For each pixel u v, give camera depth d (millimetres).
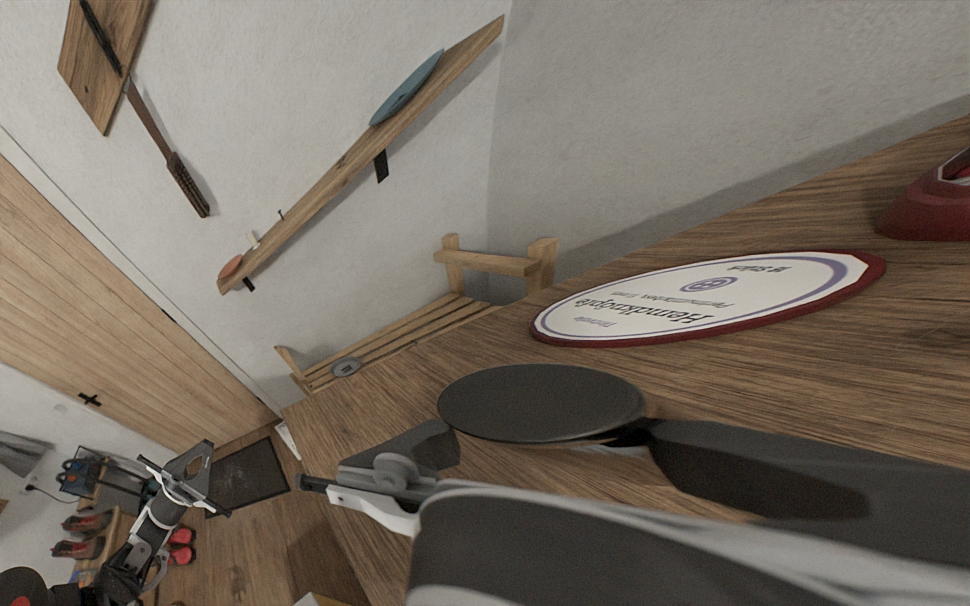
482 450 395
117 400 1459
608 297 414
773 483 110
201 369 1286
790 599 71
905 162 387
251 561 1225
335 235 863
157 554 388
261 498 1363
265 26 620
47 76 660
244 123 693
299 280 962
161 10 608
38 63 651
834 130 514
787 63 506
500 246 884
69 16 602
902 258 349
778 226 396
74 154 732
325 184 711
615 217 680
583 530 80
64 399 1430
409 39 646
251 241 820
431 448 160
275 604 1073
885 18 468
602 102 610
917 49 468
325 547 1052
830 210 387
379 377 552
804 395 322
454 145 751
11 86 673
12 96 681
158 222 829
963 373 305
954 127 389
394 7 624
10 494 1520
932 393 304
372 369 574
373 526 422
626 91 588
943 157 379
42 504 1610
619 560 73
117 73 614
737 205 588
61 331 1124
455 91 696
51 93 673
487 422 149
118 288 983
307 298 1013
